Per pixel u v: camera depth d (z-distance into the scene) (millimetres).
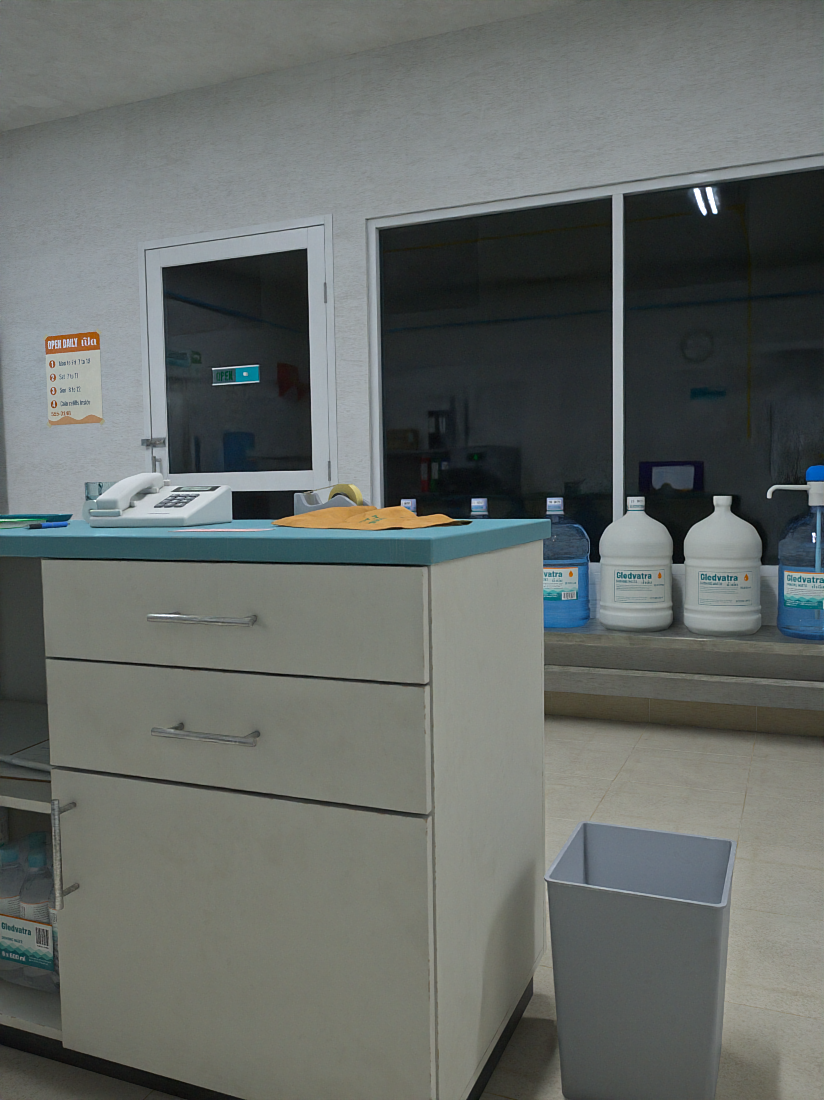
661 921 1337
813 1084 1459
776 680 3422
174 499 1685
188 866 1328
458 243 3921
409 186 3929
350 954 1232
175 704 1317
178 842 1332
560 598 3446
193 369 4430
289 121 4130
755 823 2579
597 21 3580
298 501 1720
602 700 3754
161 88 4303
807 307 3413
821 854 2358
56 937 1564
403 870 1193
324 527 1449
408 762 1179
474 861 1339
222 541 1265
